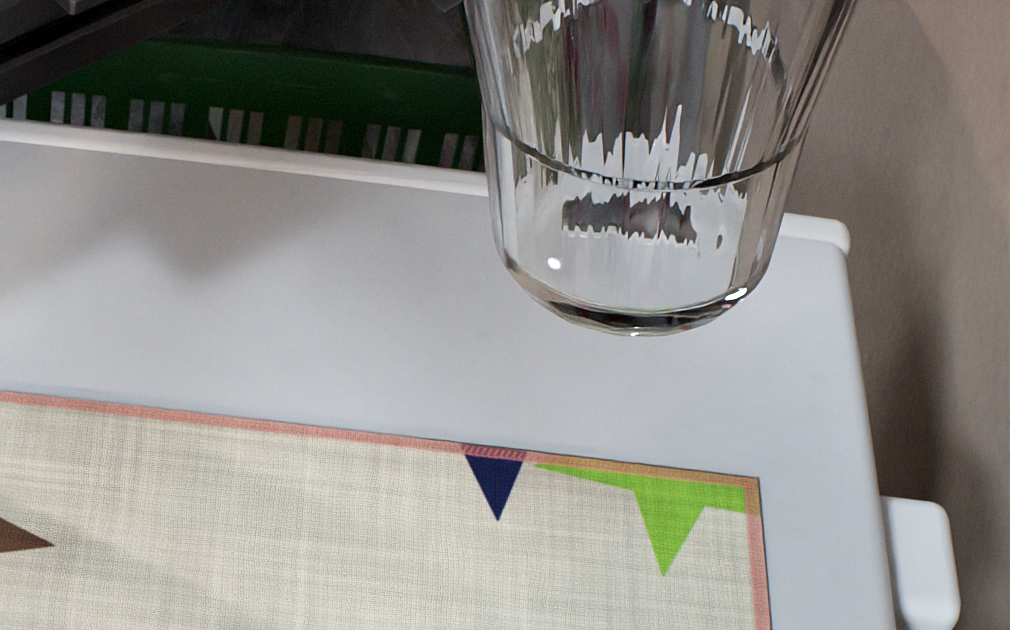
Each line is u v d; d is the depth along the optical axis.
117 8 0.660
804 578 0.572
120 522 0.567
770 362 0.615
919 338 0.768
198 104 1.224
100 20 0.656
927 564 0.590
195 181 0.642
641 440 0.596
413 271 0.627
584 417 0.599
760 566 0.571
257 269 0.623
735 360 0.615
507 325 0.617
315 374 0.602
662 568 0.569
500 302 0.622
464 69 1.196
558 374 0.607
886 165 0.824
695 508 0.581
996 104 0.709
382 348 0.609
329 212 0.638
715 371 0.612
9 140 0.647
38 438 0.581
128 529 0.566
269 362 0.603
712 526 0.578
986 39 0.723
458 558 0.567
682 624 0.559
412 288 0.623
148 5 0.663
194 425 0.587
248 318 0.612
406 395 0.600
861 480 0.592
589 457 0.591
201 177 0.643
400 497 0.577
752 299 0.629
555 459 0.588
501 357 0.610
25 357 0.599
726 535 0.576
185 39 1.195
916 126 0.792
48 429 0.583
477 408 0.599
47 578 0.556
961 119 0.743
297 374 0.602
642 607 0.561
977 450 0.700
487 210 0.643
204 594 0.556
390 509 0.574
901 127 0.809
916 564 0.590
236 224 0.633
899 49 0.819
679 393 0.606
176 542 0.564
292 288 0.620
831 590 0.570
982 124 0.721
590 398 0.603
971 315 0.717
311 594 0.557
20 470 0.575
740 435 0.599
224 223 0.633
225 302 0.615
